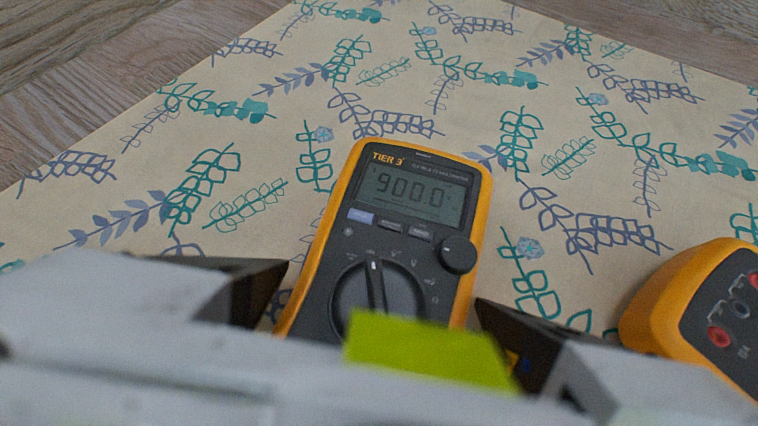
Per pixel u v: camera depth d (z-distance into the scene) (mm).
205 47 270
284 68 258
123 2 267
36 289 62
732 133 237
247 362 54
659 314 135
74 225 185
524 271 179
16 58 231
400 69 262
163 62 259
